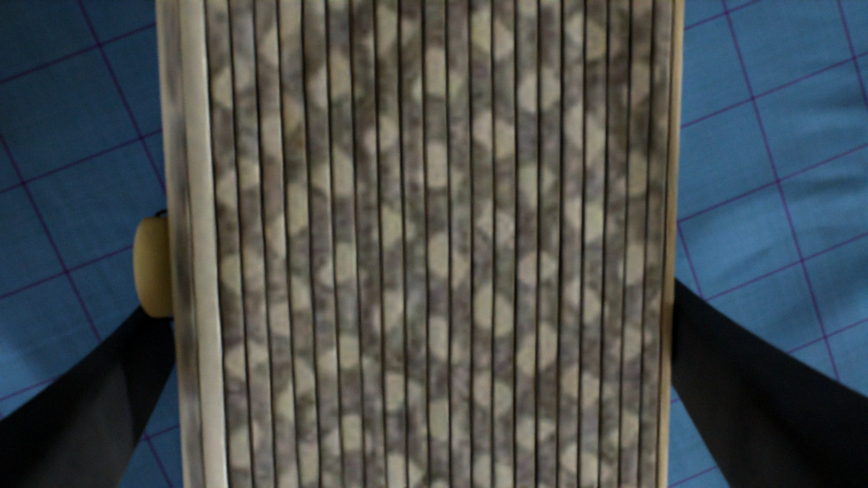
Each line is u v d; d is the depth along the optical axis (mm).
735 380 100
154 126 143
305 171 110
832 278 164
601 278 118
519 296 116
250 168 109
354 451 117
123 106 142
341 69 109
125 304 147
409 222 113
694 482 167
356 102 110
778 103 157
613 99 114
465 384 117
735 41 154
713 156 157
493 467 120
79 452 99
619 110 114
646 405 121
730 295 161
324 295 113
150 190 145
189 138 107
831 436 85
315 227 111
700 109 155
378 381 116
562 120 114
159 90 143
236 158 110
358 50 109
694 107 155
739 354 104
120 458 112
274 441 117
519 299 116
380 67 109
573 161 114
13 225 143
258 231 110
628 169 116
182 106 107
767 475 91
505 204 114
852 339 166
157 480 153
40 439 94
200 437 114
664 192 117
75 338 147
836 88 158
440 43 110
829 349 166
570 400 120
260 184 110
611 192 116
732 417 101
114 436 110
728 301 162
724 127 156
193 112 107
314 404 115
